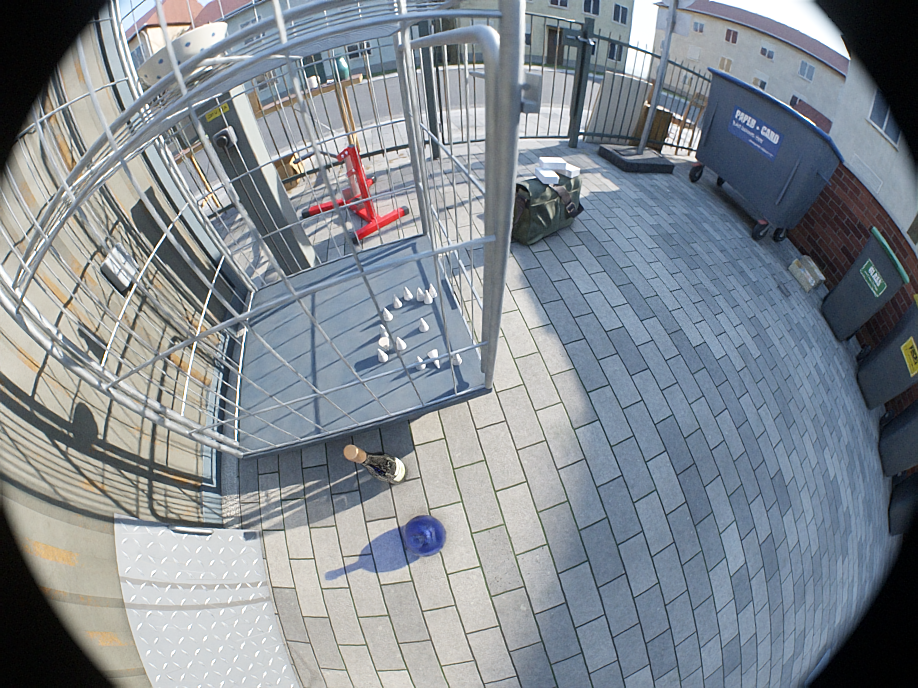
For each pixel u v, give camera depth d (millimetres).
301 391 746
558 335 1014
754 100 801
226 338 1011
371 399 728
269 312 922
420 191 890
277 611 506
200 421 735
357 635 497
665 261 1231
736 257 1279
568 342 996
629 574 558
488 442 822
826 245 1046
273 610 505
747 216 1630
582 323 1038
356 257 293
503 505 718
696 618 404
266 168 736
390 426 861
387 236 1385
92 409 285
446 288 927
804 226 1261
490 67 185
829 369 768
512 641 489
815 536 353
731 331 979
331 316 890
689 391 851
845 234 768
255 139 642
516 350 989
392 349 810
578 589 559
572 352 973
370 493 747
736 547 504
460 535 677
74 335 249
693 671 267
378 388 745
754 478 620
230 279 1098
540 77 175
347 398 732
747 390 815
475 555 644
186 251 777
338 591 575
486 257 401
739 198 1837
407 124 685
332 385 754
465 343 809
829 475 471
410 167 1863
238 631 355
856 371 688
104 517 207
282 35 95
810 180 706
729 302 1074
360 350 813
